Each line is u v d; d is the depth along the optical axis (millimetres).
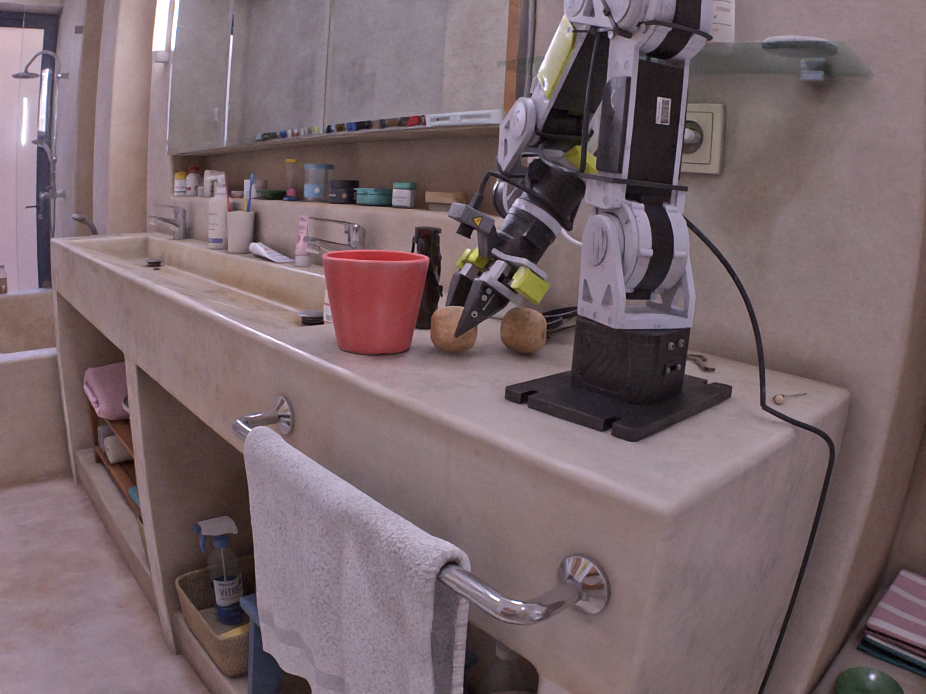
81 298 1546
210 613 1334
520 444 451
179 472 1281
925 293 625
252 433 599
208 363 854
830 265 629
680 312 538
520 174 697
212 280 1607
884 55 543
